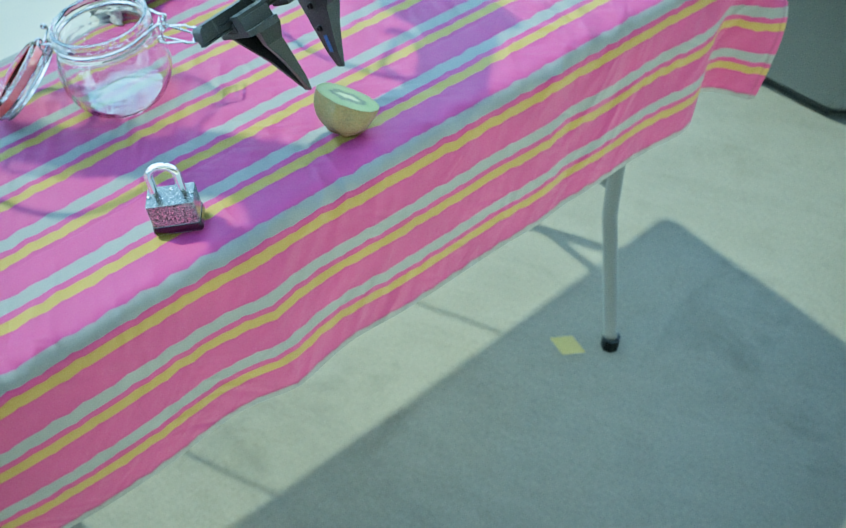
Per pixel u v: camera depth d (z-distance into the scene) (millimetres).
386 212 775
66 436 670
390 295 861
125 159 755
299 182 720
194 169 740
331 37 724
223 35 664
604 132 948
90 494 732
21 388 612
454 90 793
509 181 881
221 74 833
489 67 815
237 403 807
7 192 735
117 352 655
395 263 832
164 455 771
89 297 647
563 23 859
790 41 1797
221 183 726
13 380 607
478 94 787
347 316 839
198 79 830
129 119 794
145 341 670
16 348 617
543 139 872
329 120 729
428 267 875
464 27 863
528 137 853
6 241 694
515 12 877
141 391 700
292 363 806
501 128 817
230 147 757
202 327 707
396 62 829
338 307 819
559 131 889
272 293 730
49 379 625
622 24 861
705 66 1009
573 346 1476
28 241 692
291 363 805
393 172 750
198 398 761
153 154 757
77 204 719
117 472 738
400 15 885
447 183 811
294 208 705
